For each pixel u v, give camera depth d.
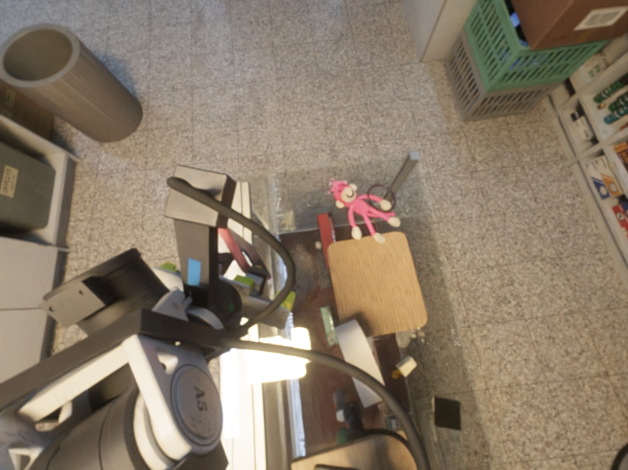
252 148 1.651
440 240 1.484
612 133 1.407
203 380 0.151
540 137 1.658
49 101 1.333
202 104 1.743
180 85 1.785
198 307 0.227
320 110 1.724
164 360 0.143
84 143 1.666
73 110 1.402
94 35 1.897
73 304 0.155
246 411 0.443
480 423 1.246
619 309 1.381
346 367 0.161
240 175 1.601
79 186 1.586
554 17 1.091
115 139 1.649
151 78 1.801
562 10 1.058
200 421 0.130
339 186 0.509
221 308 0.244
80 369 0.140
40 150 1.492
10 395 0.127
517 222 1.510
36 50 1.401
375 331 0.464
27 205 1.331
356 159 1.625
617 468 1.176
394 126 1.688
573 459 1.211
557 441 1.229
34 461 0.121
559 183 1.573
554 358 1.319
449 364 1.313
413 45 1.866
